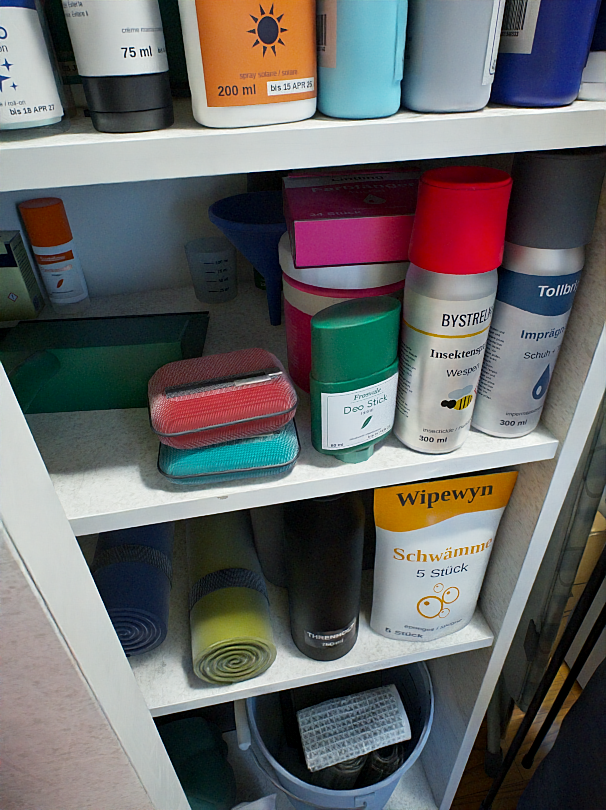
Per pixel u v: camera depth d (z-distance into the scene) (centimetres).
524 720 66.1
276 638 56.8
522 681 78.1
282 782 78.5
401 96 28.1
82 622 19.7
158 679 53.6
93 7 21.7
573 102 28.5
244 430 35.6
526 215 31.7
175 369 36.8
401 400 38.5
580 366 37.0
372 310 33.6
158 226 62.5
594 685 51.7
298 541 44.2
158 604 53.4
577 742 54.0
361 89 24.7
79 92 33.5
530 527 46.3
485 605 57.6
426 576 49.6
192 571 56.4
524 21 25.4
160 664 54.9
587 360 36.2
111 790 25.1
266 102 24.3
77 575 19.9
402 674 86.6
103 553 56.4
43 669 18.6
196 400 33.8
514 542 49.5
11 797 23.6
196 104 24.6
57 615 17.4
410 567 48.9
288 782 73.9
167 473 36.1
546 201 30.7
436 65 25.1
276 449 36.3
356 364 33.6
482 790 92.2
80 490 37.6
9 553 15.2
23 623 17.0
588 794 52.9
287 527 44.7
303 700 83.7
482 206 29.1
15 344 55.0
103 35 22.3
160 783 28.8
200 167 24.6
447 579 50.3
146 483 38.0
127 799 25.9
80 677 19.4
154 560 56.5
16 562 15.4
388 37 23.7
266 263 51.2
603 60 27.3
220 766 82.3
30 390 37.3
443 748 78.8
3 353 41.8
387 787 72.8
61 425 44.0
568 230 31.3
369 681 85.0
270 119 24.9
